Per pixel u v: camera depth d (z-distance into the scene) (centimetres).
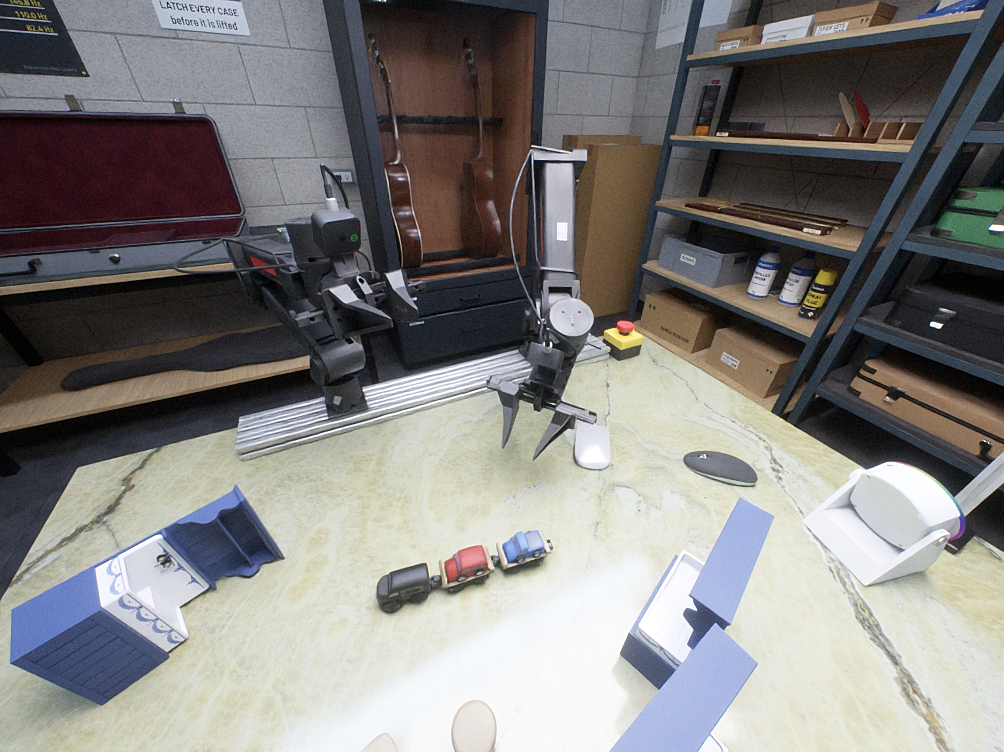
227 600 44.6
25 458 156.3
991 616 44.6
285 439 64.0
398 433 68.9
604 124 245.2
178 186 161.3
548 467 62.7
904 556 44.6
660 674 36.9
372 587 46.1
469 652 40.7
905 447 156.5
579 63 219.5
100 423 174.7
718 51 155.3
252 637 41.5
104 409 151.2
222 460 62.8
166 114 150.4
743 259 199.6
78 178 148.0
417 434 68.7
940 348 113.1
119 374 165.4
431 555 49.7
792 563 49.6
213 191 166.8
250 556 48.3
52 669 32.1
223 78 159.8
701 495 58.5
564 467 62.8
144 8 141.6
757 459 65.0
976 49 98.5
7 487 144.0
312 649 40.6
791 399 179.5
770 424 72.7
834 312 140.6
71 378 162.0
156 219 160.2
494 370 81.5
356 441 67.0
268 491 57.7
